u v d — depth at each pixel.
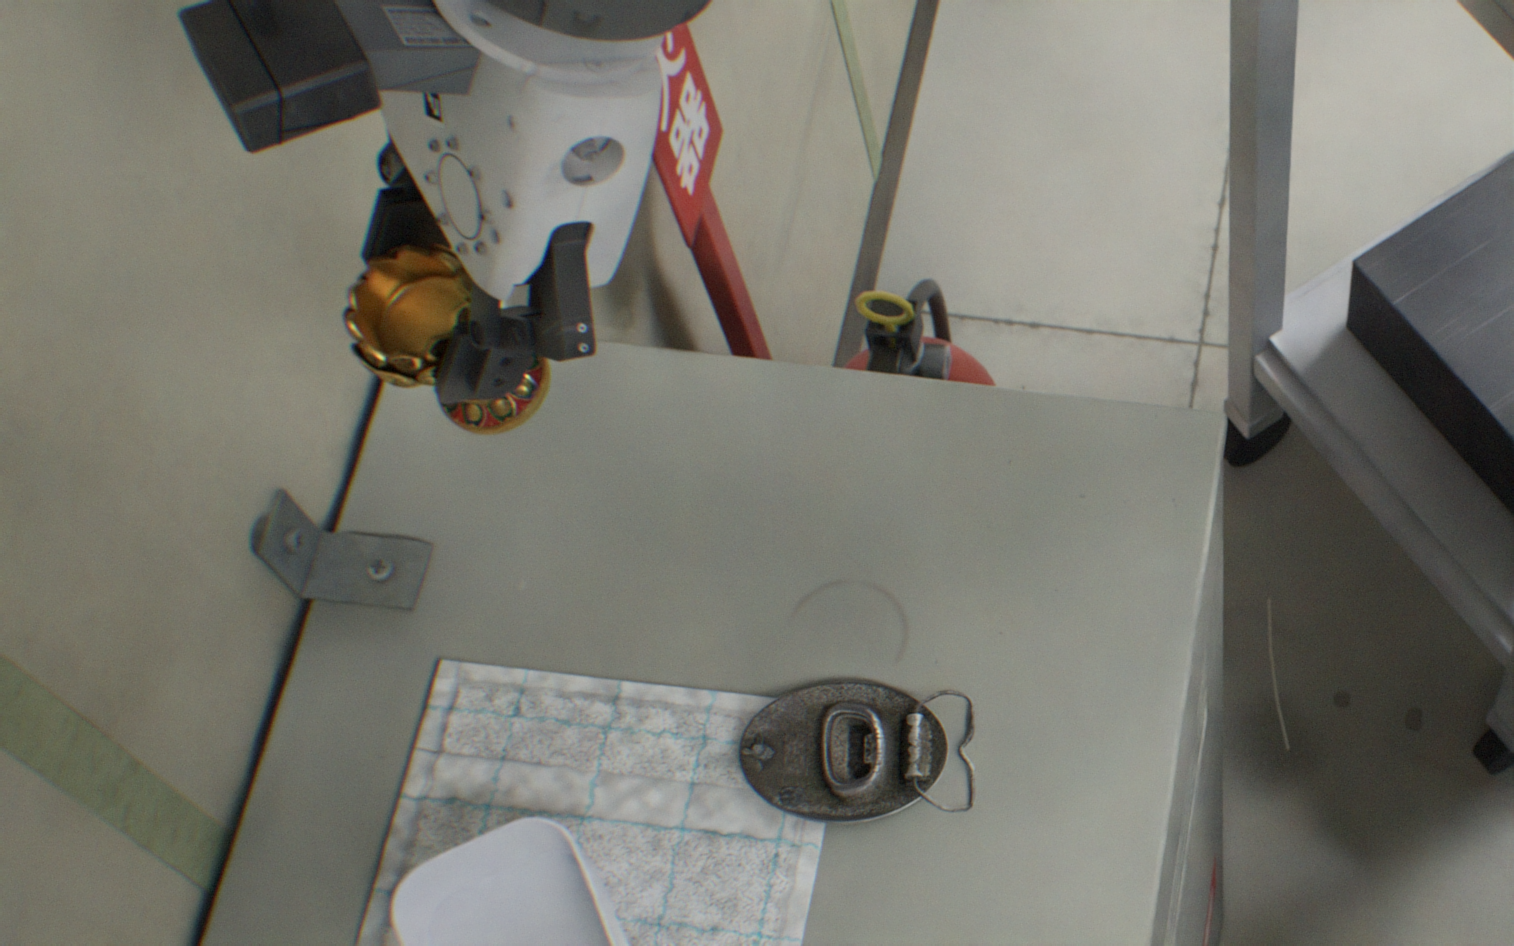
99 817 0.869
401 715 0.977
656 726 0.973
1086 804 0.969
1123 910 0.950
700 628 0.998
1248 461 2.018
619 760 0.966
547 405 1.042
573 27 0.683
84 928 0.867
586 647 0.993
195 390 0.903
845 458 1.035
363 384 1.054
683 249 1.514
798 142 1.776
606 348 1.055
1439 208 1.768
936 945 0.942
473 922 0.930
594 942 0.928
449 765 0.963
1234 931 1.850
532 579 1.006
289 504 0.967
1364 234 2.135
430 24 0.704
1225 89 2.199
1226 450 1.984
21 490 0.793
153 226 0.858
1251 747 1.917
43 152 0.783
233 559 0.950
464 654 0.990
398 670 0.986
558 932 0.929
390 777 0.965
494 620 0.997
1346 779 1.907
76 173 0.804
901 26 2.090
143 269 0.855
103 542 0.849
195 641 0.926
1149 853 0.961
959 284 2.099
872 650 0.996
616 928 0.912
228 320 0.923
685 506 1.023
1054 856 0.959
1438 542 1.775
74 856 0.854
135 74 0.834
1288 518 2.008
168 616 0.903
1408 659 1.955
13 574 0.794
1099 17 2.231
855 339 2.038
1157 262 2.115
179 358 0.888
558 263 0.753
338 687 0.982
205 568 0.927
